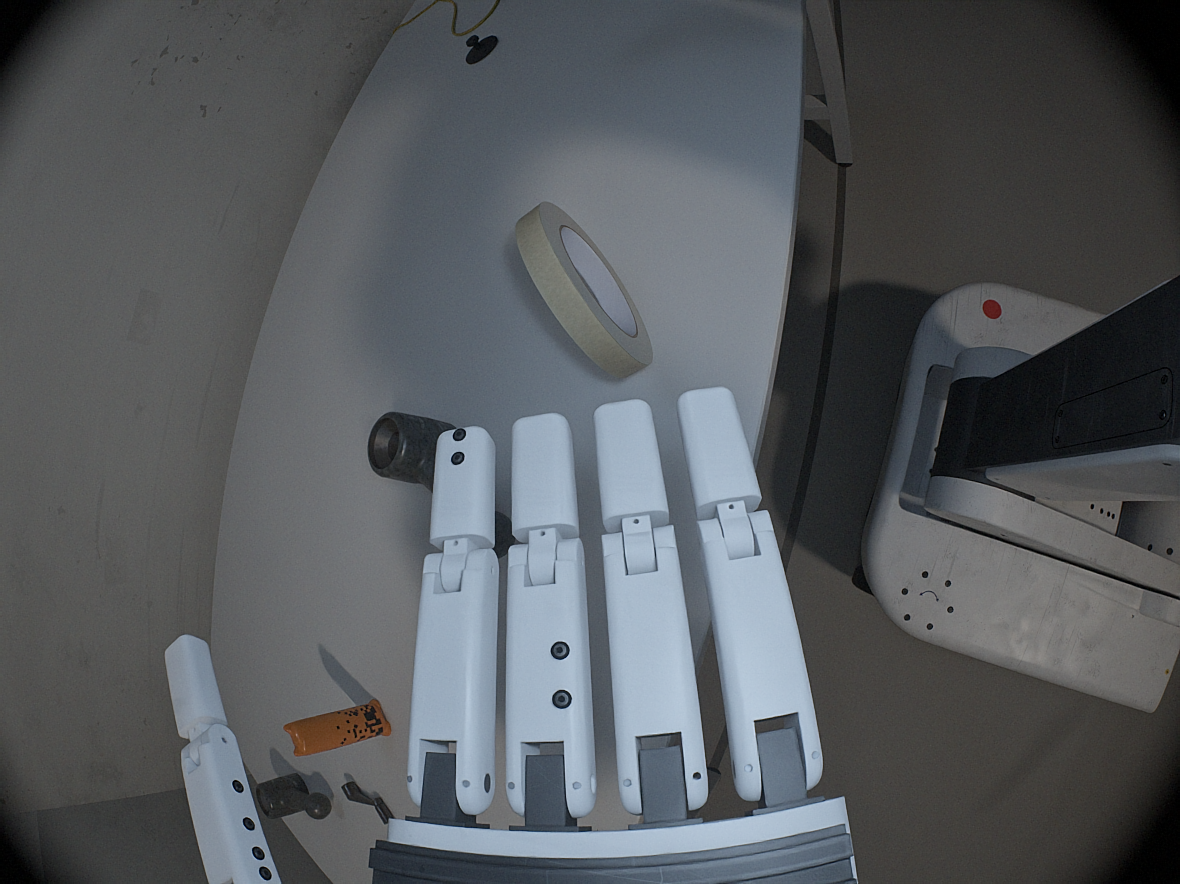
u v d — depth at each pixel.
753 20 0.301
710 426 0.101
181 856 0.523
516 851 0.055
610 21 0.391
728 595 0.082
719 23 0.319
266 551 0.579
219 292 0.711
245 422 0.687
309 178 0.796
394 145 0.571
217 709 0.093
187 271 0.647
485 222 0.425
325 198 0.670
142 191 0.530
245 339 0.778
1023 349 0.451
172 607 0.710
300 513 0.531
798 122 0.274
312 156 0.784
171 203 0.582
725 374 0.283
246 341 0.781
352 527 0.463
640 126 0.346
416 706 0.080
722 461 0.097
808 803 0.057
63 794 0.449
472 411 0.391
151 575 0.670
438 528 0.102
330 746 0.337
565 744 0.071
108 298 0.534
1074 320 0.407
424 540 0.400
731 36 0.311
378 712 0.397
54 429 0.489
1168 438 0.123
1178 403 0.117
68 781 0.466
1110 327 0.181
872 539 0.544
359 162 0.626
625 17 0.381
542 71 0.430
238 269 0.731
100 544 0.579
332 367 0.535
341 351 0.529
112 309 0.545
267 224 0.754
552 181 0.387
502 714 0.331
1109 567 0.315
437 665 0.084
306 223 0.693
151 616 0.670
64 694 0.495
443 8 0.633
